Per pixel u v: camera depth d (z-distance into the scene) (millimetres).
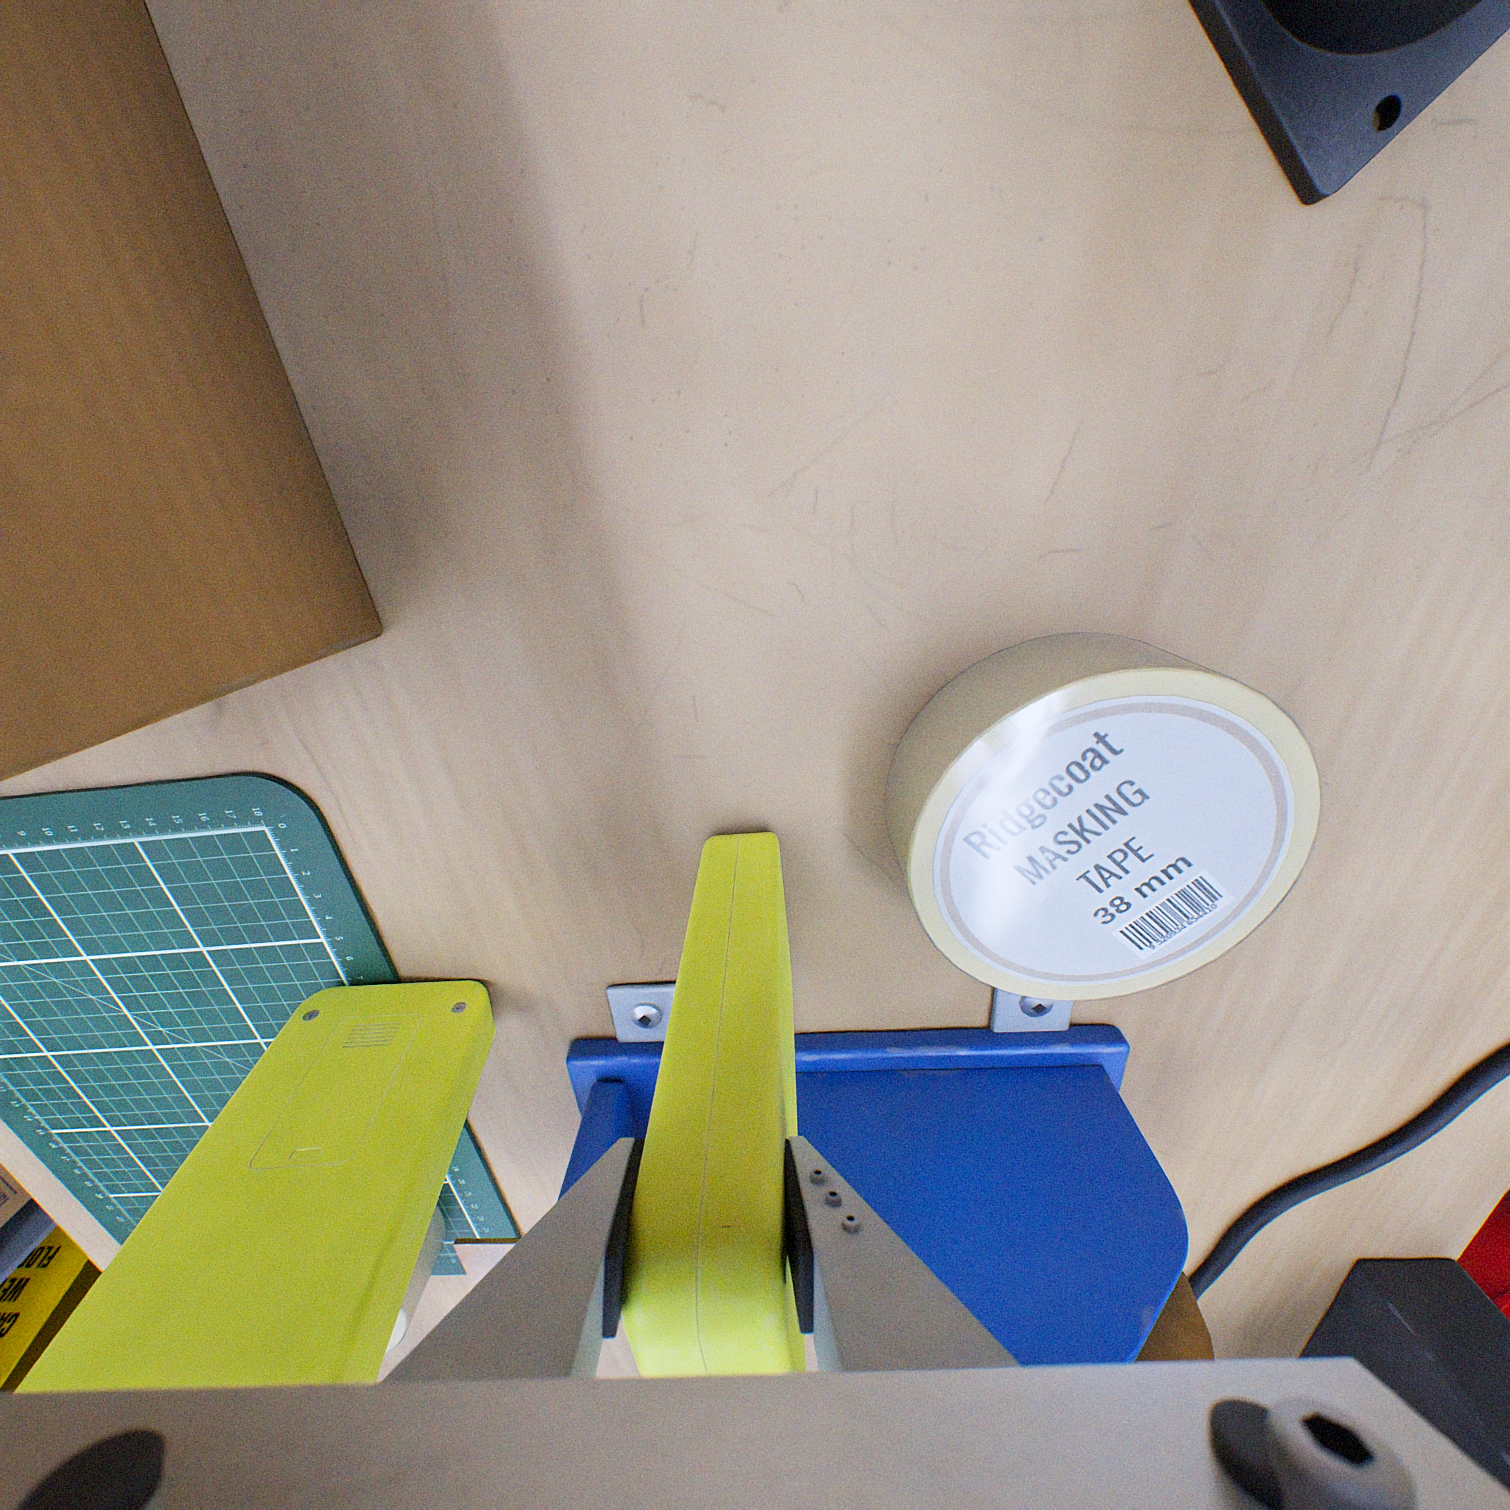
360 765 203
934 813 159
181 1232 157
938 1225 187
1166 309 144
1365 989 228
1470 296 141
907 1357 69
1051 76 128
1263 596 170
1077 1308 166
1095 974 179
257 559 140
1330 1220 286
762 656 182
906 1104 223
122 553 112
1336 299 142
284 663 145
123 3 123
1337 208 135
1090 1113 215
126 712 109
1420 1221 284
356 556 174
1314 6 114
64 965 241
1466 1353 263
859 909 220
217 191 141
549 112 133
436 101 133
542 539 171
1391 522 161
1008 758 152
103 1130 285
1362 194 134
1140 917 170
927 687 185
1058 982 181
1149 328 146
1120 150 133
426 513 169
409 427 160
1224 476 158
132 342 117
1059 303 144
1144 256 140
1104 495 161
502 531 170
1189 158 133
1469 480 157
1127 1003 234
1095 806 156
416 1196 171
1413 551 164
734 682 186
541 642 183
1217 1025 238
